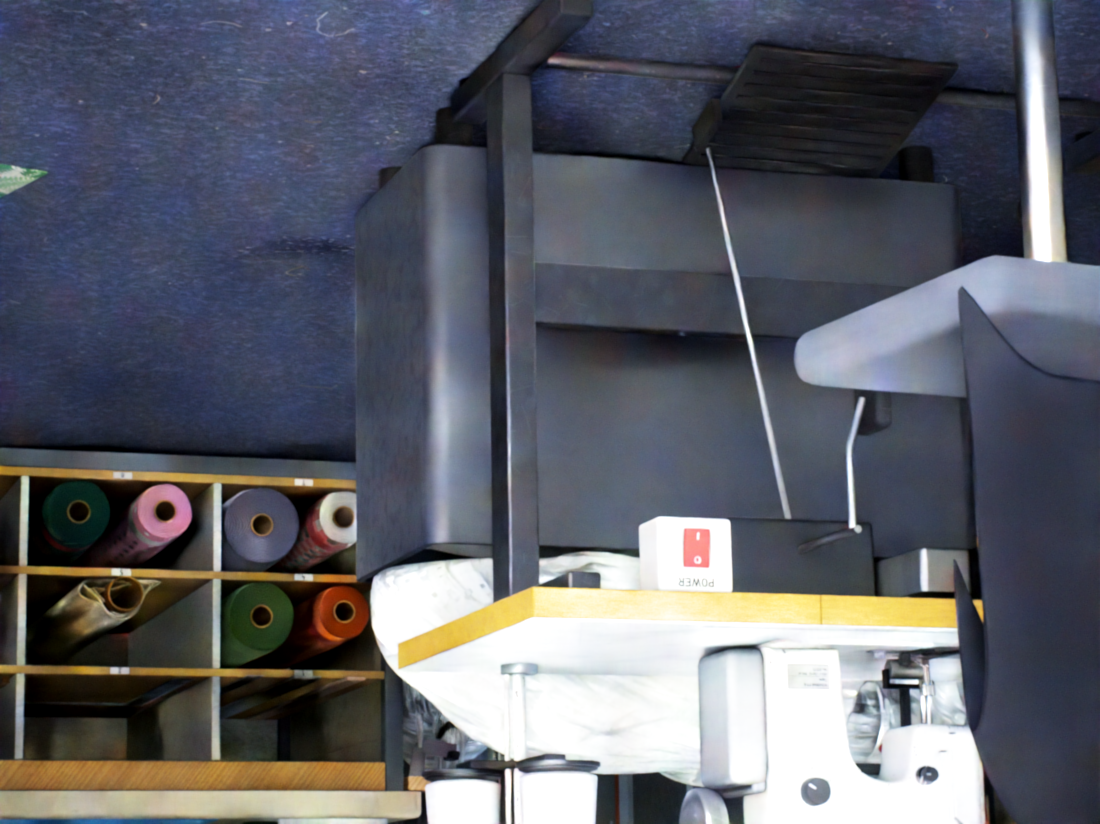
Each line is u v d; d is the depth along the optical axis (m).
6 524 5.984
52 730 6.721
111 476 5.863
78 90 3.678
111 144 3.921
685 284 3.533
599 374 3.736
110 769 5.741
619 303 3.498
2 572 5.751
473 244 3.714
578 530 3.682
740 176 3.863
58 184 4.116
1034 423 2.549
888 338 2.778
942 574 3.348
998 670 2.504
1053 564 2.531
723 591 3.128
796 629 3.162
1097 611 2.538
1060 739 2.492
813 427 3.824
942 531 3.856
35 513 5.961
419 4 3.371
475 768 3.441
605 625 3.097
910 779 3.321
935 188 3.960
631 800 7.893
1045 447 2.549
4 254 4.511
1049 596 2.522
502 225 3.443
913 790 3.316
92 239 4.428
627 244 3.787
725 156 3.605
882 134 3.599
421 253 3.717
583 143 3.955
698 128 3.532
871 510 3.827
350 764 5.906
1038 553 2.528
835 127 3.576
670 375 3.770
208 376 5.468
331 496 6.030
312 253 4.539
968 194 4.257
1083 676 2.513
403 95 3.723
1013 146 4.009
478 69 3.568
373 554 3.876
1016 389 2.552
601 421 3.724
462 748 6.589
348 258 4.575
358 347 4.012
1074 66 3.653
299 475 6.000
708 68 3.503
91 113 3.778
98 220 4.317
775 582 3.415
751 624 3.117
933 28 3.493
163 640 6.388
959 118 3.870
